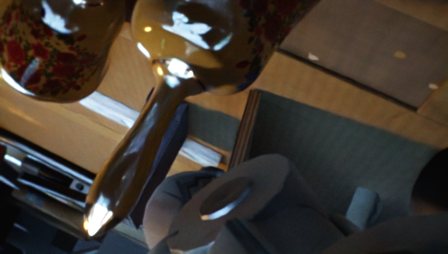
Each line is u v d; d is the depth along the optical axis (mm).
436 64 271
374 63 295
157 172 482
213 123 492
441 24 239
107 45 326
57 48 314
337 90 334
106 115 592
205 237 66
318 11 276
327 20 280
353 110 348
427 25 248
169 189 90
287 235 60
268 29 214
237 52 207
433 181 189
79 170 1078
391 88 310
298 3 221
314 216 64
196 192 88
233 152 371
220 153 566
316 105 365
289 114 398
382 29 266
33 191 2085
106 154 852
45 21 303
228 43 204
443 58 265
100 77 362
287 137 441
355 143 391
